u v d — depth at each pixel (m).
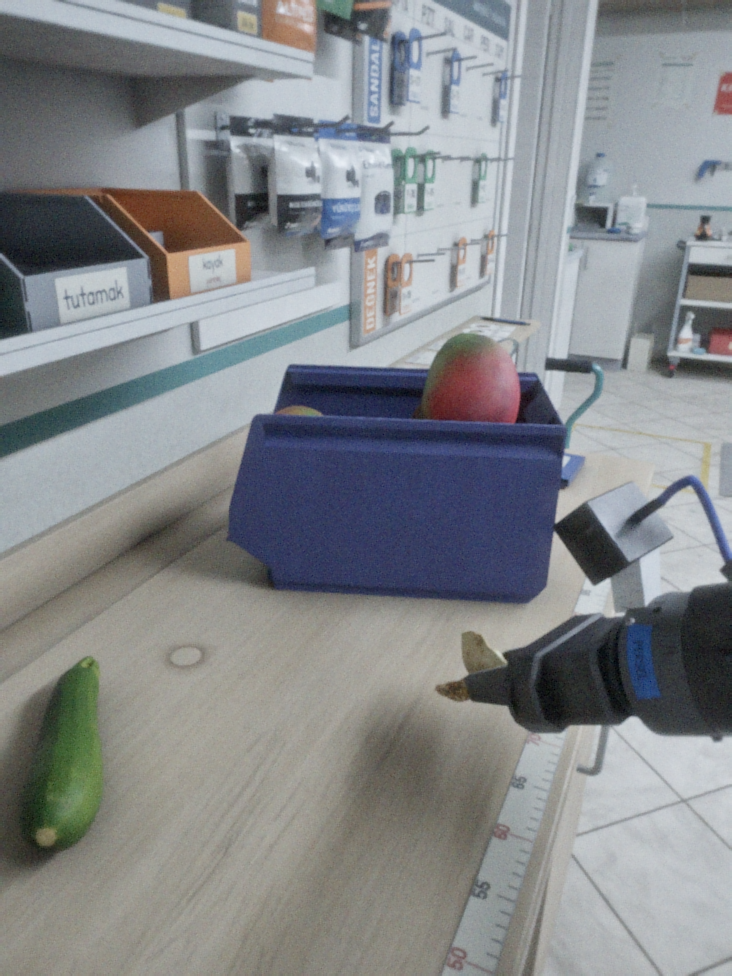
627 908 1.427
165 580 0.826
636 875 1.493
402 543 0.774
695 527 2.938
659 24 4.728
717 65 4.679
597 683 0.475
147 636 0.729
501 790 0.557
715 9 4.586
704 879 1.488
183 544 0.903
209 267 0.658
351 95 1.220
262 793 0.551
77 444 0.804
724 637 0.405
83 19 0.479
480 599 0.796
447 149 1.612
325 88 1.114
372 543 0.777
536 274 3.059
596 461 1.179
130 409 0.871
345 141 1.004
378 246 1.166
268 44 0.663
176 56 0.594
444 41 1.489
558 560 0.882
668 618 0.452
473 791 0.556
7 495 0.732
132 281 0.572
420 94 1.335
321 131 0.943
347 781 0.563
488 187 1.933
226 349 1.026
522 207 2.961
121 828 0.520
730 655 0.416
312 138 0.911
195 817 0.530
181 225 0.730
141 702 0.641
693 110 4.812
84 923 0.455
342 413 0.932
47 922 0.456
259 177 0.887
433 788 0.558
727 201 4.910
